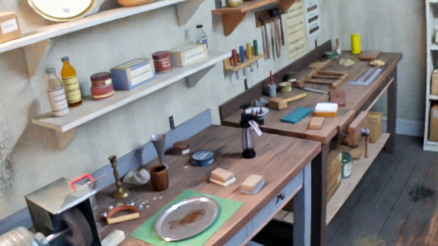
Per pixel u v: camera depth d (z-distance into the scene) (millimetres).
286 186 1801
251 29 2638
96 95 1708
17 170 1621
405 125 3491
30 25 1615
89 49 1813
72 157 1795
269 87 2669
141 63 1813
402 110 3492
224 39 2450
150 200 1722
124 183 1904
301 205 1965
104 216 1622
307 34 3194
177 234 1451
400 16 3273
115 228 1566
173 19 2146
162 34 2101
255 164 1842
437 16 3023
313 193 2182
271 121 2311
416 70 3295
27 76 1624
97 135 1877
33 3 1571
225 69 2451
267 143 2017
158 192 1774
